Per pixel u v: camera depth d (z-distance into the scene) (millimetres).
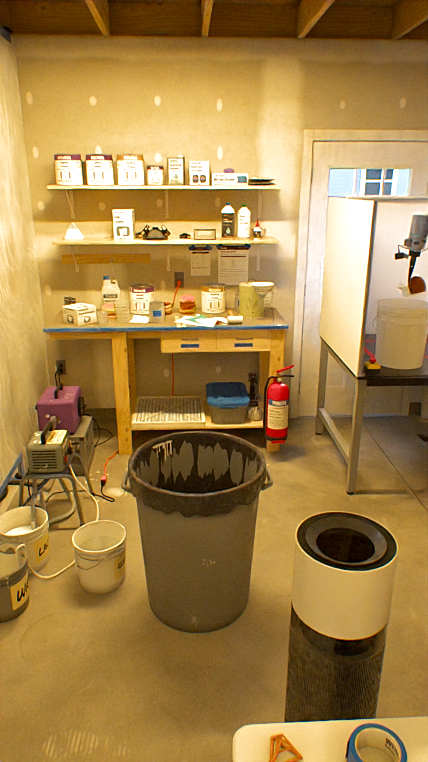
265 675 2100
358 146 3738
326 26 3521
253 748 1061
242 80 3566
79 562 2487
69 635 2285
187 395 4292
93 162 3507
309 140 3694
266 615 2391
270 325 3536
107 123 3611
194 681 2075
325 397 4358
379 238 3677
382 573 1230
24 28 3441
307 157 3730
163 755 1807
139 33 3482
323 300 3743
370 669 1326
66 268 3915
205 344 3559
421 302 3246
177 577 2192
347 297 3188
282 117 3652
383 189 3849
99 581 2489
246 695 2018
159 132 3645
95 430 4171
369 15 3512
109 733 1879
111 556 2462
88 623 2347
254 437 4058
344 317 3255
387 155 3767
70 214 3792
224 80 3561
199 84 3561
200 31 3495
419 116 3693
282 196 3822
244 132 3672
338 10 3494
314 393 4341
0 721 1920
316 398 4357
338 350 3396
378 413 4429
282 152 3725
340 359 3377
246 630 2311
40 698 2006
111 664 2148
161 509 2061
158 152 3687
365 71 3585
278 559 2746
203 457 2550
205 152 3702
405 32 3366
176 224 3851
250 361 4223
